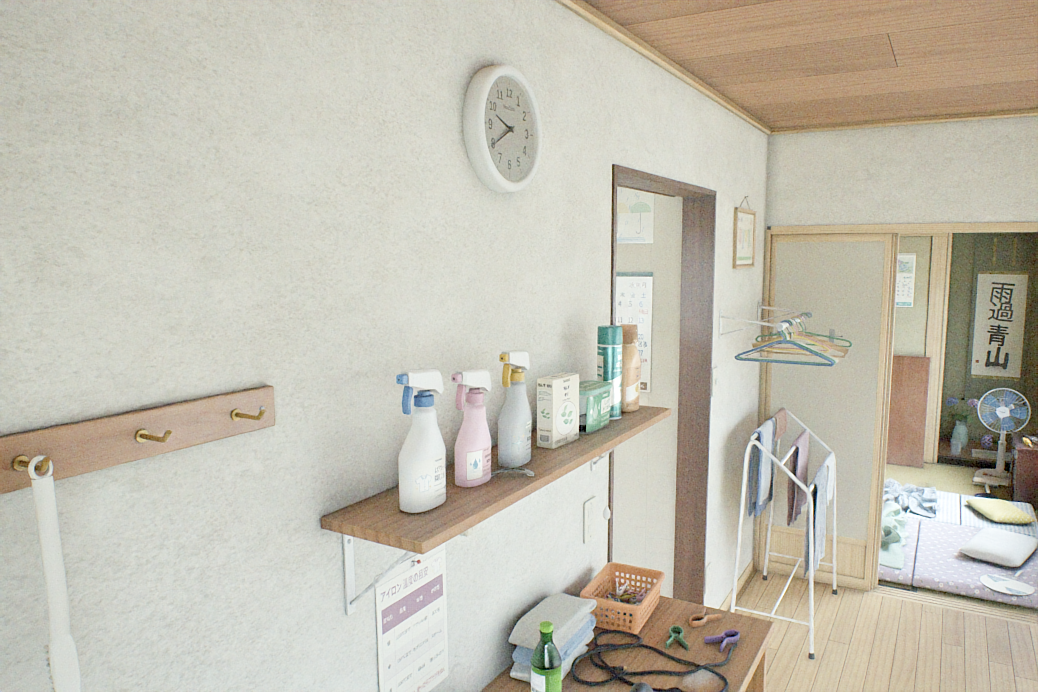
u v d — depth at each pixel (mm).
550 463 1481
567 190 1857
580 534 2049
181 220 937
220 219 988
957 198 3332
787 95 2923
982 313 6320
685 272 3050
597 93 1974
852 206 3563
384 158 1263
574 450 1579
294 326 1112
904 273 5982
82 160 824
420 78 1332
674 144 2524
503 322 1630
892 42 2174
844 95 2915
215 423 983
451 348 1467
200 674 1000
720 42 2191
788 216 3721
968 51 2259
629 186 2645
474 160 1477
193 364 966
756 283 3694
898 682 2924
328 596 1208
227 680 1040
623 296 3283
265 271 1059
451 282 1453
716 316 3098
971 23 1981
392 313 1306
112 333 868
